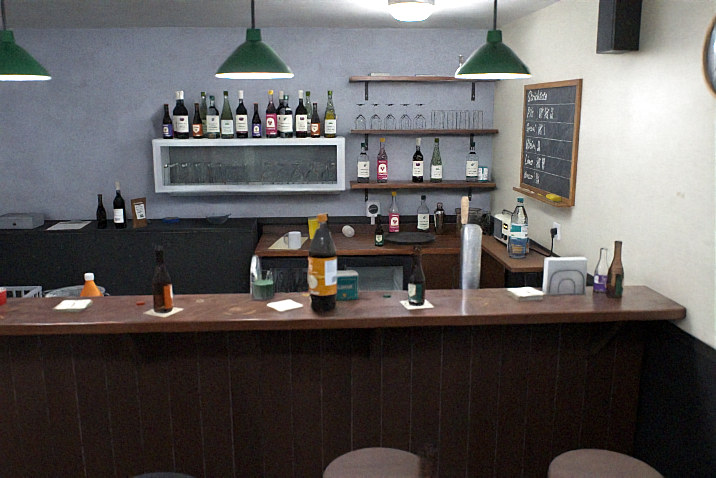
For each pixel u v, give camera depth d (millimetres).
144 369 2239
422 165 4259
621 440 2424
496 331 2296
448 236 4329
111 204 4324
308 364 2275
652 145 2304
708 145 1968
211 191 3978
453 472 2404
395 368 2300
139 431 2288
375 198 4434
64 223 4217
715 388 1947
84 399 2249
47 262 4027
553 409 2377
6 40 2129
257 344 2248
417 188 4438
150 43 4125
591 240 2839
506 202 4105
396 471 1795
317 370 2282
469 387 2335
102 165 4266
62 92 4151
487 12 3533
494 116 4344
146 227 4084
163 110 4218
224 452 2326
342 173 4008
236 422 2304
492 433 2380
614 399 2385
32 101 4150
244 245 4088
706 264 1990
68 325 1966
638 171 2410
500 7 3358
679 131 2128
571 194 3006
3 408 2236
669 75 2180
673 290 2181
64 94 4155
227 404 2287
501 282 4052
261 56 2134
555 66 3225
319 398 2305
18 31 4055
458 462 2397
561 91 3124
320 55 4211
